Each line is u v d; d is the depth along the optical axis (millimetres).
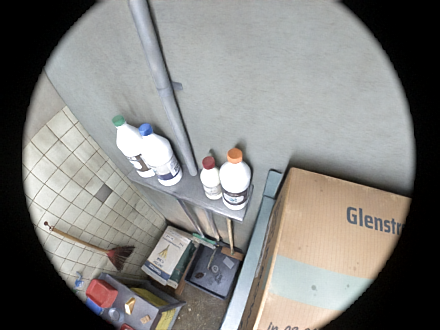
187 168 652
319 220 248
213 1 230
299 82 275
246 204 545
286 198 276
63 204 801
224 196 496
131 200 1301
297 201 270
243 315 336
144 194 1389
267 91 312
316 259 216
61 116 703
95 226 1027
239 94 340
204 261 1820
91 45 382
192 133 500
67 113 727
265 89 310
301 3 192
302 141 365
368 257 205
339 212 251
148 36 279
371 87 229
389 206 244
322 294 188
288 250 227
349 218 243
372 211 244
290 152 404
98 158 953
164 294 1572
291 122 341
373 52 193
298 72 264
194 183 609
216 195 541
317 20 199
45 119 636
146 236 1606
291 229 244
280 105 322
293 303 187
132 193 1295
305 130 341
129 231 1356
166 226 1936
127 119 587
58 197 769
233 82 325
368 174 352
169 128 527
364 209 248
